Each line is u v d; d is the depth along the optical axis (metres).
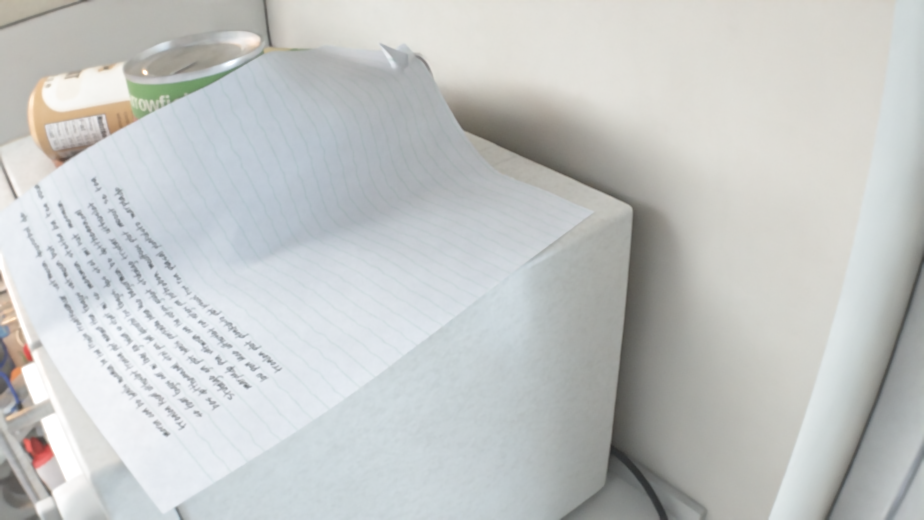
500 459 0.459
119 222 0.364
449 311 0.366
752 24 0.368
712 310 0.467
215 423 0.306
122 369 0.334
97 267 0.370
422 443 0.404
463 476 0.442
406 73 0.442
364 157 0.427
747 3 0.365
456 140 0.473
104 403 0.315
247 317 0.358
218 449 0.297
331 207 0.429
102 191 0.357
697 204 0.446
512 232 0.420
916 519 0.582
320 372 0.332
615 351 0.495
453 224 0.425
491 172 0.474
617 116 0.471
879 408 0.573
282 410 0.316
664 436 0.548
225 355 0.338
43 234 0.361
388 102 0.428
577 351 0.465
